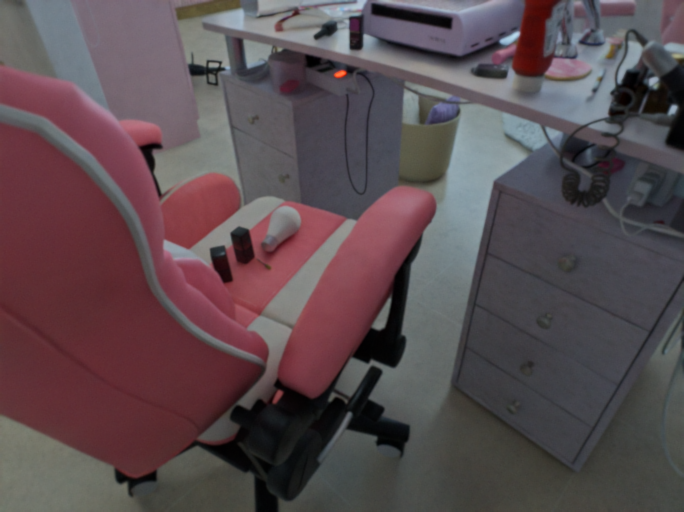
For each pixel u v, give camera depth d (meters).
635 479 1.027
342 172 1.402
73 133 0.206
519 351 0.983
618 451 1.077
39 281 0.231
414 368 1.268
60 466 1.081
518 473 1.042
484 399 1.146
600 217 0.732
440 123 1.844
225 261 0.781
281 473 0.553
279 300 0.777
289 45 1.055
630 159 0.875
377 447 1.062
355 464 1.066
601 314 0.802
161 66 2.151
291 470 0.550
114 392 0.368
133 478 0.977
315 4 1.316
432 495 1.009
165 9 2.058
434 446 1.095
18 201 0.197
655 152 0.603
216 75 3.028
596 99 0.733
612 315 0.789
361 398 0.664
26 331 0.265
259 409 0.482
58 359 0.318
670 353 1.289
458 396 1.197
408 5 0.892
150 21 2.034
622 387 0.840
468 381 1.159
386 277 0.531
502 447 1.089
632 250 0.712
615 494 1.004
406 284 0.740
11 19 1.885
